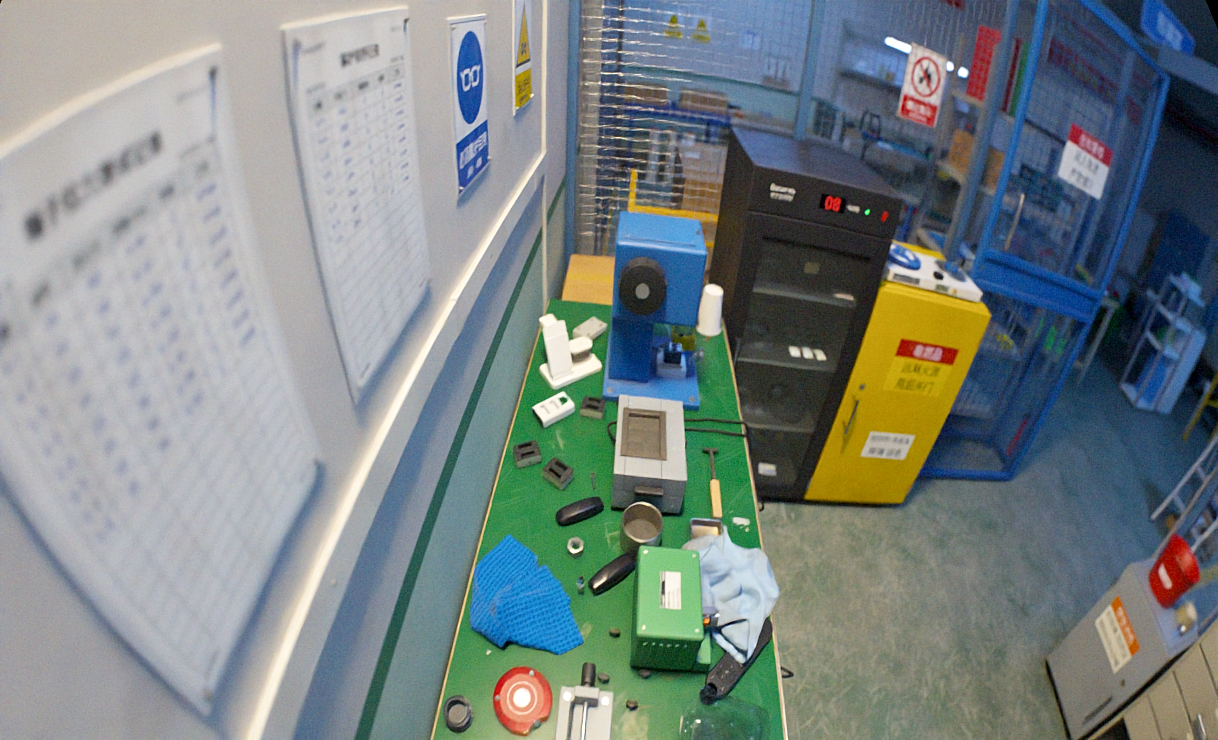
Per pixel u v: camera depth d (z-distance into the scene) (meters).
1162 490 1.967
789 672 0.857
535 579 0.850
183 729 0.192
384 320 0.490
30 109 0.084
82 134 0.117
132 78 0.142
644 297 1.062
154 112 0.161
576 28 1.465
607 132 3.226
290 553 0.337
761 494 1.950
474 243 0.790
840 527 1.912
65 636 0.116
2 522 0.087
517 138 0.996
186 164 0.195
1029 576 1.652
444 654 0.746
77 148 0.116
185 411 0.218
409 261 0.539
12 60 0.066
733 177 1.528
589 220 2.336
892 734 1.264
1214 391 2.759
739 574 0.854
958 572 1.713
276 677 0.295
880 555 1.802
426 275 0.595
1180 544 0.808
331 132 0.343
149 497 0.187
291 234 0.317
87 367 0.141
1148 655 0.767
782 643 1.544
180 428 0.214
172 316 0.202
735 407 1.242
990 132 1.413
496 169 0.868
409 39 0.447
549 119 1.335
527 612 0.793
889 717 1.309
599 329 1.419
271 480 0.309
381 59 0.399
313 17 0.285
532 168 1.170
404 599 0.582
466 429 0.833
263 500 0.299
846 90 4.592
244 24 0.216
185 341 0.215
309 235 0.341
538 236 1.357
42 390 0.113
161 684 0.181
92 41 0.108
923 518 1.938
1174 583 0.751
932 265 1.493
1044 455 2.253
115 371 0.161
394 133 0.456
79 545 0.133
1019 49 1.297
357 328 0.433
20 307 0.097
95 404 0.148
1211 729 0.407
